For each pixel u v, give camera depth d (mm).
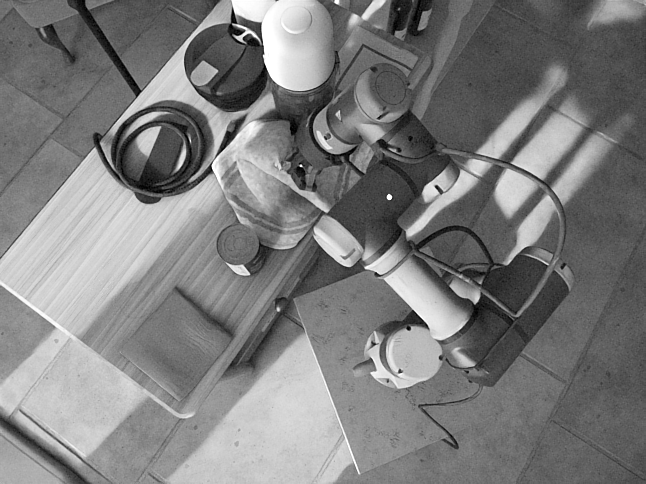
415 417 915
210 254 835
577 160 1734
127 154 882
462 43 1623
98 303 812
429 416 908
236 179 856
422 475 1461
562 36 1870
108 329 801
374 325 959
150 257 833
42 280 821
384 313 965
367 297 973
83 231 844
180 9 1885
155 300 814
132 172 873
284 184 799
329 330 955
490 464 1470
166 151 879
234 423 1495
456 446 904
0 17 1872
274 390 1521
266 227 832
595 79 1821
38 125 1751
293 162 731
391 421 913
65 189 864
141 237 842
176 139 886
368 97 492
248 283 823
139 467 1459
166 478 1452
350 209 513
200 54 824
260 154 770
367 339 949
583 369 1545
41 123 1753
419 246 523
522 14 1894
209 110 907
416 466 1467
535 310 541
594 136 1759
